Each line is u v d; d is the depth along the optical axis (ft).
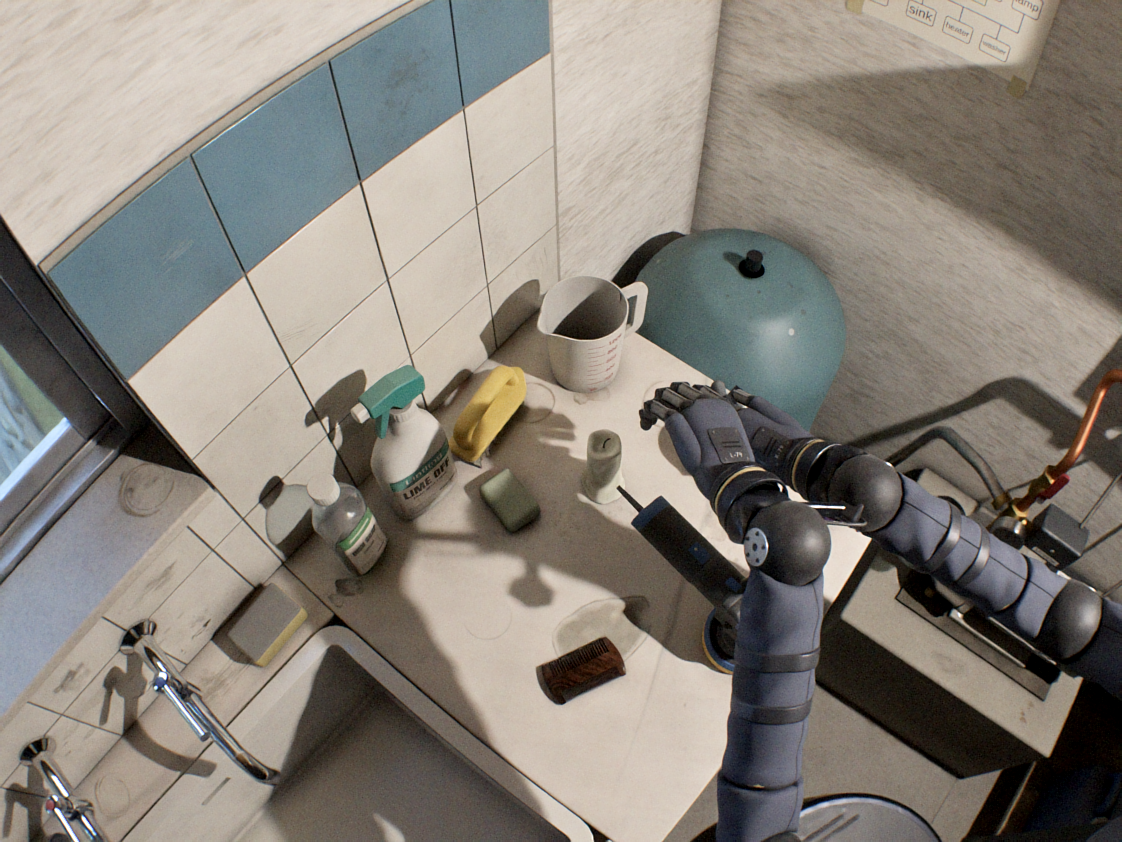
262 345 2.397
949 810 4.951
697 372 3.713
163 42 1.484
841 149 3.828
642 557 3.229
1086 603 2.083
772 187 4.388
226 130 1.791
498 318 3.637
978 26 2.723
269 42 1.747
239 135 1.837
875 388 5.011
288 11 1.730
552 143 3.131
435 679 2.968
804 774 5.238
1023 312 3.674
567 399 3.649
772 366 3.872
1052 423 4.016
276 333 2.426
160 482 2.500
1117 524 4.067
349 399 2.994
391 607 3.131
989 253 3.592
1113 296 3.141
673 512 2.945
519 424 3.584
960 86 3.029
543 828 3.330
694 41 3.637
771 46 3.626
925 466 5.178
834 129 3.762
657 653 3.007
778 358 3.867
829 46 3.386
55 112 1.348
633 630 3.060
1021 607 2.133
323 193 2.240
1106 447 3.783
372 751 3.537
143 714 2.846
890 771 5.185
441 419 3.608
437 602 3.142
